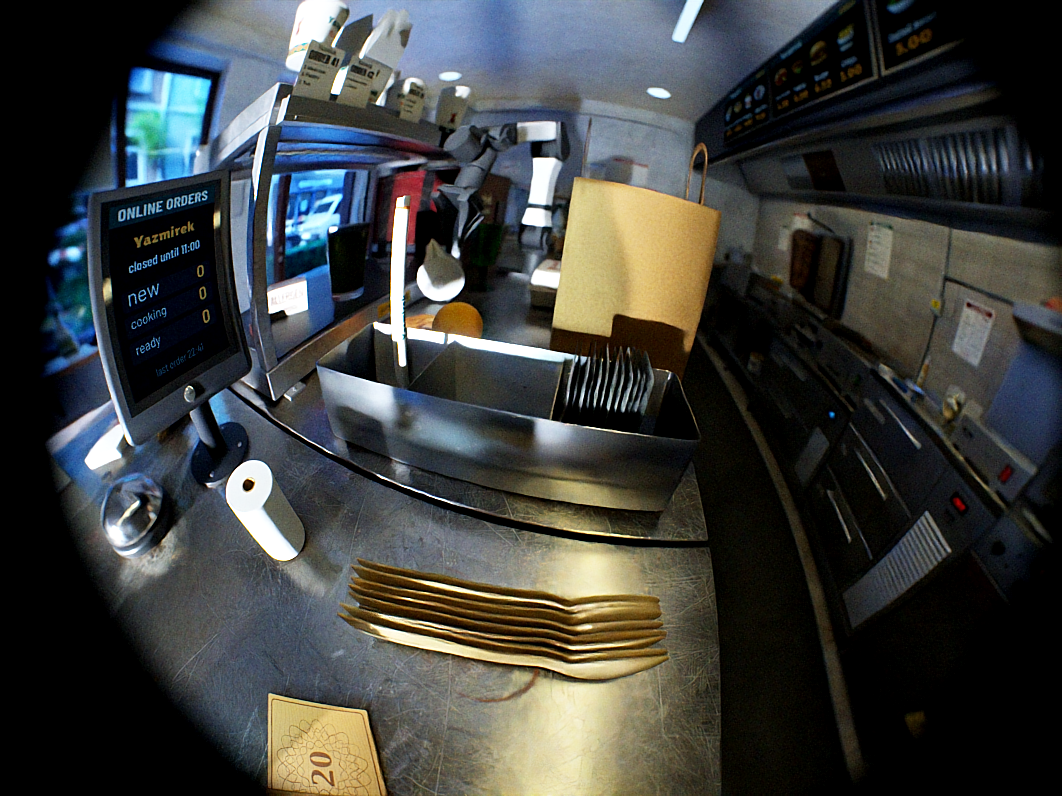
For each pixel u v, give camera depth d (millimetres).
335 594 115
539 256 862
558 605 120
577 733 67
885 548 474
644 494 231
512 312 617
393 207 763
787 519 1227
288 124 136
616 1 787
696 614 149
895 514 500
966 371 435
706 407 2198
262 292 208
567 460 221
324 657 67
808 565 914
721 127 2067
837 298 1770
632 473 222
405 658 95
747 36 740
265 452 191
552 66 2017
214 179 89
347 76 166
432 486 233
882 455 697
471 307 442
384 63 236
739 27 684
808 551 995
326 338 349
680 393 273
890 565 402
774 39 634
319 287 510
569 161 3460
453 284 603
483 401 332
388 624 92
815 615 630
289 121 131
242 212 1009
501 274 892
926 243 673
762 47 780
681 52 1287
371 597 104
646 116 3028
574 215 315
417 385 235
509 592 127
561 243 1274
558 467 225
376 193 715
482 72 2130
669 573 186
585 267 338
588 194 303
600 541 222
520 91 2816
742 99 1393
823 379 1282
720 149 2178
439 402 211
